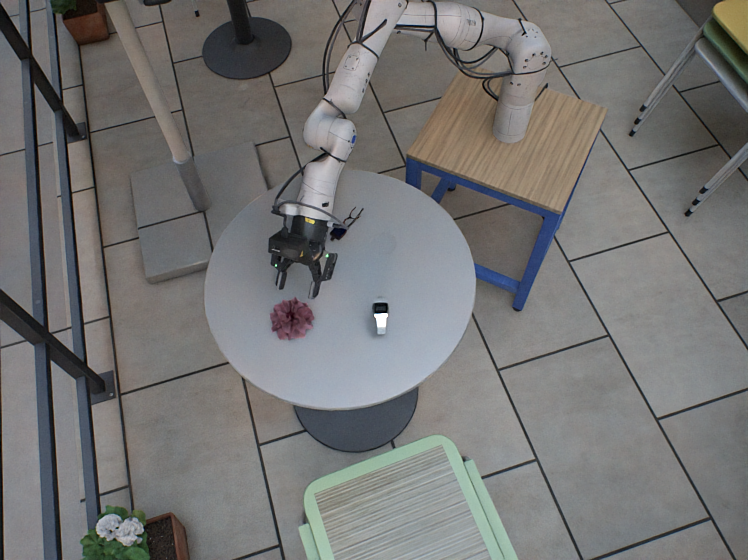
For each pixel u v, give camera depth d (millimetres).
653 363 2035
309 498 1422
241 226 1464
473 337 2106
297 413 1985
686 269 2202
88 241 2364
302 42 2867
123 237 2367
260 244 1437
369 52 1259
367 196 1493
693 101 2593
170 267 2227
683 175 2406
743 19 1948
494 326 2123
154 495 1891
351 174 1528
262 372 1281
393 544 1366
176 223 2322
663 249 2246
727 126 2519
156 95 1856
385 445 1938
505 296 2178
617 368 2032
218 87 2744
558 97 1828
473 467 1457
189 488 1897
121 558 1523
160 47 2889
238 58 2793
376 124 2600
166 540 1703
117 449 1965
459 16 1375
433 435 1482
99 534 1531
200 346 2130
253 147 2492
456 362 2064
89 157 2573
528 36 1484
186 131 2623
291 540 1812
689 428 1926
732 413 1944
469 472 1452
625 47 2767
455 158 1730
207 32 2928
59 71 2629
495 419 1964
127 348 2137
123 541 1536
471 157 1730
